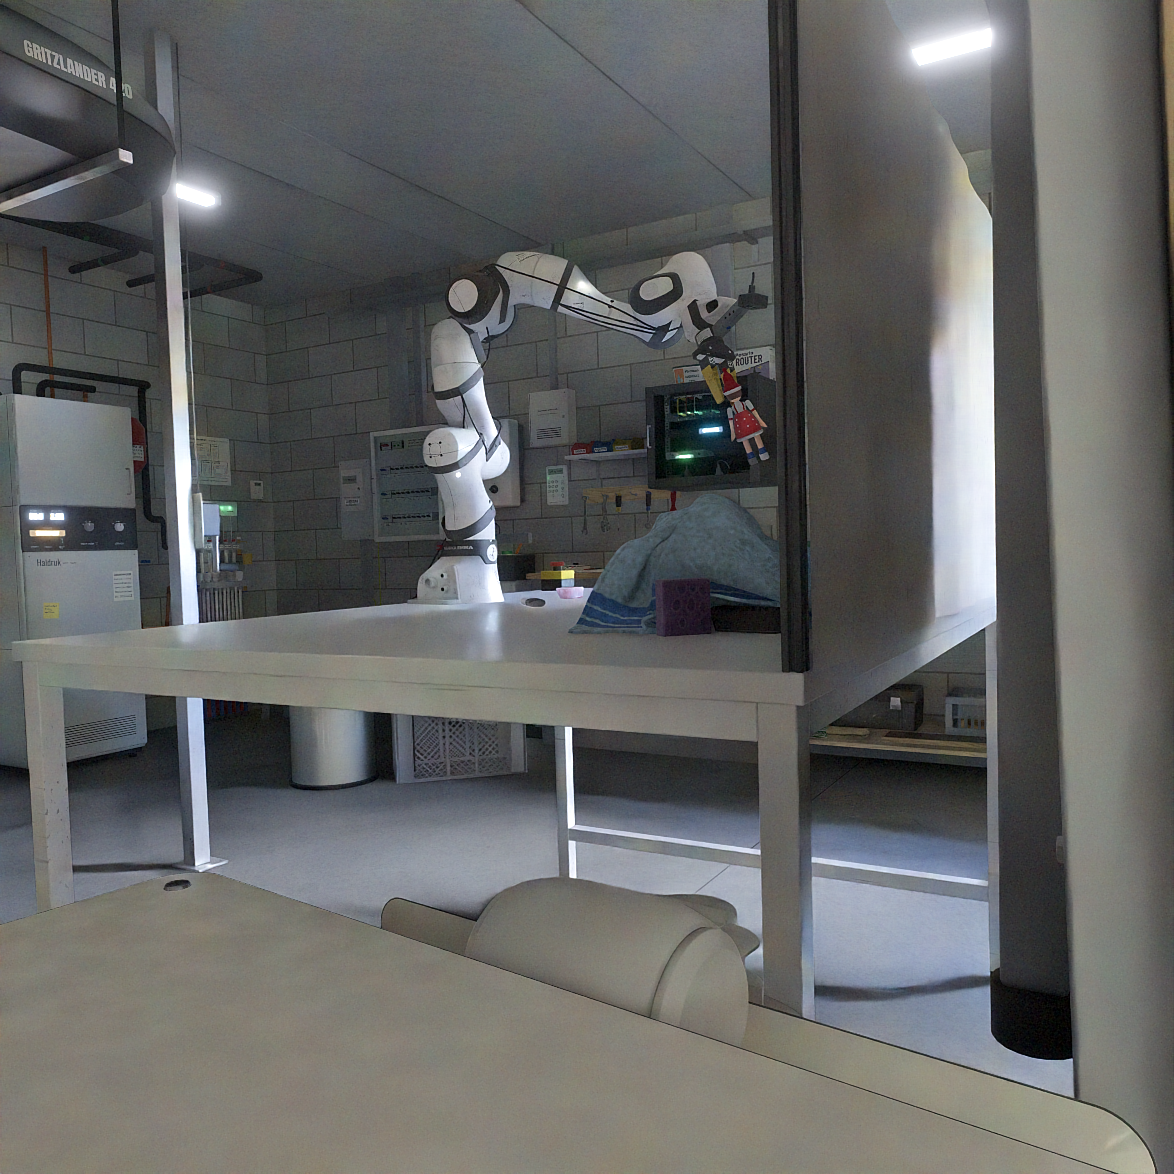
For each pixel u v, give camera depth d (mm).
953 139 4106
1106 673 331
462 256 5530
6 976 346
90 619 4770
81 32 3075
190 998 324
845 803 3735
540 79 3473
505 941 351
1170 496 319
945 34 3223
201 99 3548
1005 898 455
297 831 3578
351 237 5141
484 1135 243
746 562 1269
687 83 3536
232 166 4163
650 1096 258
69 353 5360
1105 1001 336
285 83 3447
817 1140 237
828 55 866
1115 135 321
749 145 4105
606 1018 302
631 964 322
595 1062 276
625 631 1275
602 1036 291
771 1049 363
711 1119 247
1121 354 323
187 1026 305
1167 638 321
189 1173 232
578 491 5361
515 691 1006
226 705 6158
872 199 1010
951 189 1444
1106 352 325
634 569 1343
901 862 3036
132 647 1303
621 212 4881
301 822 3697
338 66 3338
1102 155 323
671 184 4522
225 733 5626
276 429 6537
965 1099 319
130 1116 256
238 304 6353
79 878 3119
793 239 825
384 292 5989
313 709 4186
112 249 5221
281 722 5942
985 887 2209
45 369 5062
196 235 5036
